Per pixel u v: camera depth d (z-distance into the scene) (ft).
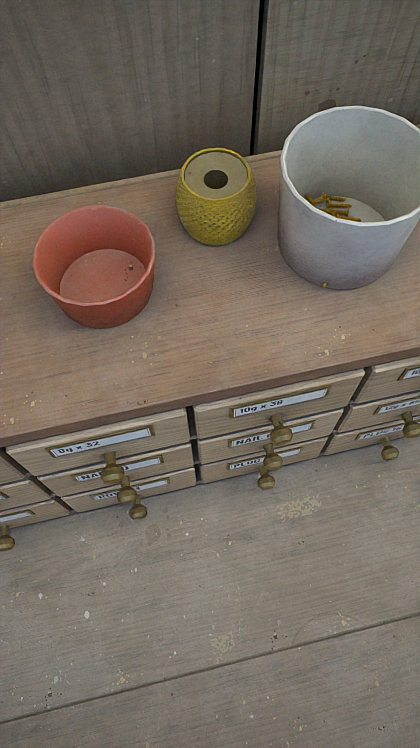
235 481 2.128
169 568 2.003
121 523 2.070
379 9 1.406
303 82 1.549
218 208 1.377
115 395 1.334
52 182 1.667
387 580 1.977
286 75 1.517
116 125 1.539
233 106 1.571
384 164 1.419
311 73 1.529
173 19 1.313
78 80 1.396
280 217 1.389
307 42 1.443
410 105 1.712
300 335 1.393
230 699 1.834
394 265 1.474
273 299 1.437
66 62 1.348
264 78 1.509
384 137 1.362
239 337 1.393
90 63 1.364
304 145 1.363
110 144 1.592
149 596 1.966
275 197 1.573
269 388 1.418
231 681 1.855
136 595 1.968
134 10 1.275
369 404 1.680
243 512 2.081
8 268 1.488
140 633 1.918
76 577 1.996
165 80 1.451
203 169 1.416
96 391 1.339
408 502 2.087
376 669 1.864
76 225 1.406
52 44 1.301
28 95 1.401
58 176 1.652
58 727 1.809
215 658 1.884
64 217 1.369
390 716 1.808
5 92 1.381
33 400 1.332
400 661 1.872
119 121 1.530
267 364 1.362
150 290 1.404
